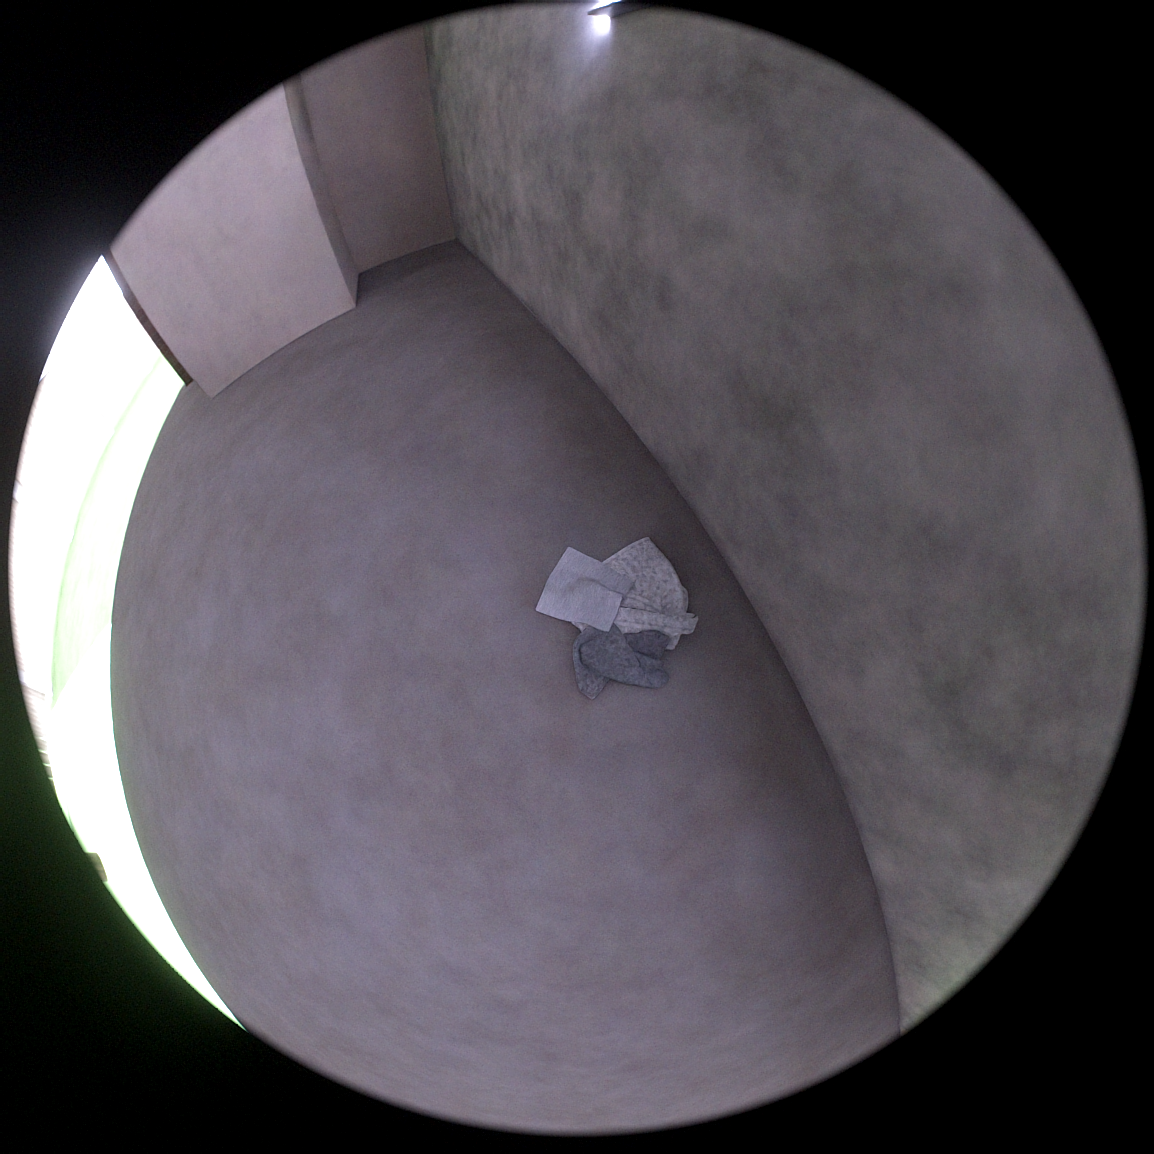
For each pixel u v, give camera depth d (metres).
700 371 0.607
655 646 0.720
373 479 0.934
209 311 0.849
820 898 0.485
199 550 0.854
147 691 0.622
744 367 0.498
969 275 0.105
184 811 0.480
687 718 0.696
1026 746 0.155
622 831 0.604
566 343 1.127
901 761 0.413
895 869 0.402
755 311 0.409
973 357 0.156
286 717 0.667
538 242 0.885
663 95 0.195
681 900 0.529
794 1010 0.300
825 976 0.348
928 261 0.139
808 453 0.462
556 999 0.406
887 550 0.382
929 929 0.222
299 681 0.706
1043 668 0.146
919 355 0.220
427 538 0.857
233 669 0.702
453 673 0.732
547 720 0.698
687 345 0.598
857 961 0.346
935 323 0.179
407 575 0.819
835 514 0.458
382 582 0.811
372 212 1.360
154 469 1.085
